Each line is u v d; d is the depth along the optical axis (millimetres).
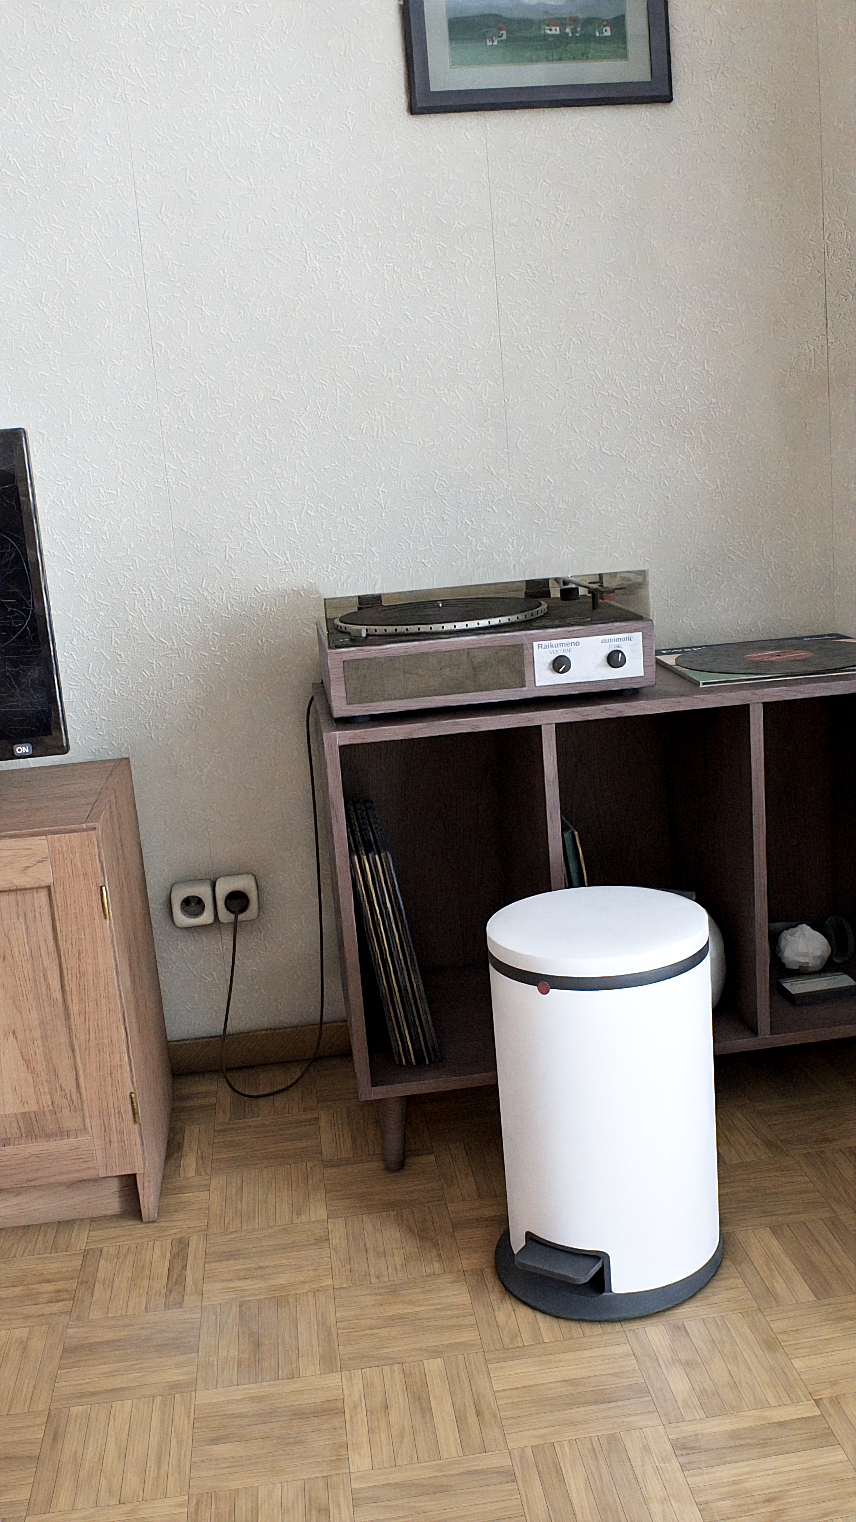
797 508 2193
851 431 2177
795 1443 1309
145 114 1957
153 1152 1866
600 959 1466
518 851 2049
